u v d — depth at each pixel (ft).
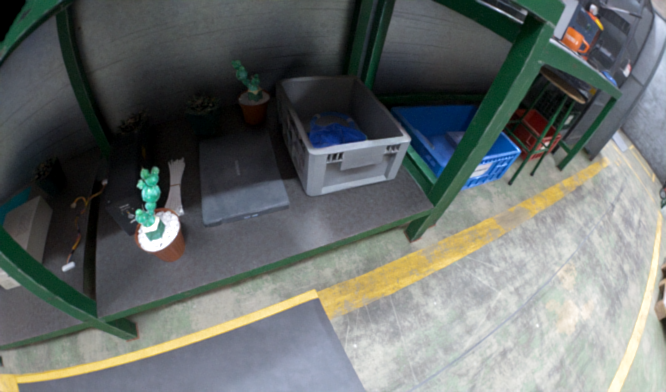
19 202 1.643
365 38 3.162
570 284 3.352
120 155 1.819
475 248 3.400
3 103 0.792
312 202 2.448
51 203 1.826
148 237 1.594
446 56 3.962
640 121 10.151
